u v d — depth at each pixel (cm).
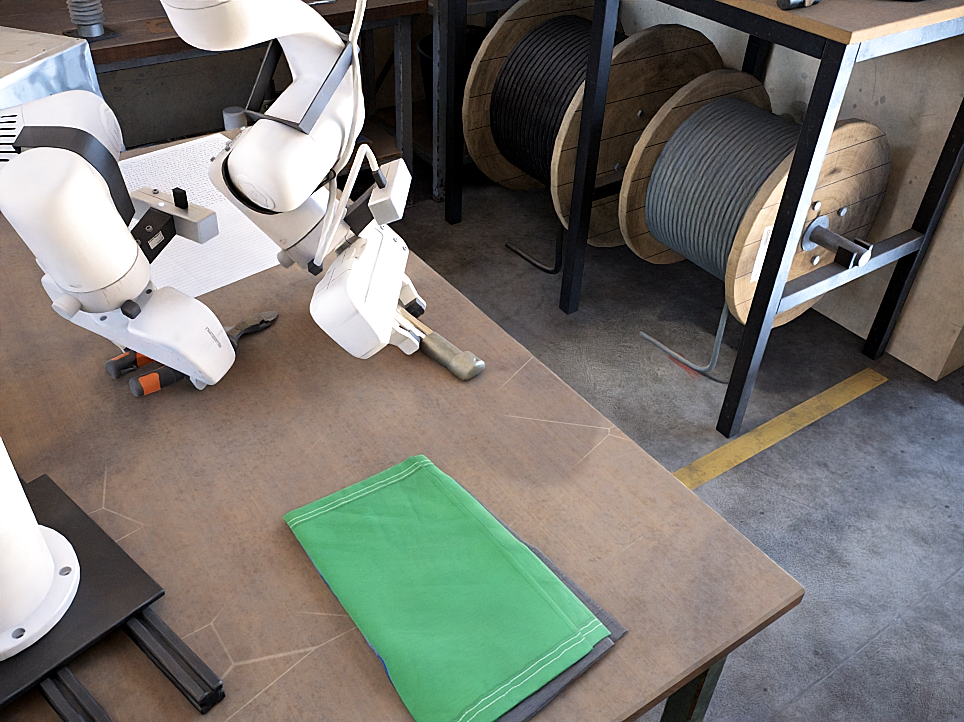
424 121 302.9
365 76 297.5
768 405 207.8
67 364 88.3
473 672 60.3
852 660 152.8
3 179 65.3
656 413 204.0
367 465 78.3
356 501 72.7
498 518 73.2
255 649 63.0
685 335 229.6
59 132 67.9
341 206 79.1
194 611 65.4
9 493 56.2
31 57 143.8
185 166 125.3
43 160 66.1
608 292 245.0
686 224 200.3
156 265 103.8
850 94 211.3
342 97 75.9
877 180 198.7
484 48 234.2
